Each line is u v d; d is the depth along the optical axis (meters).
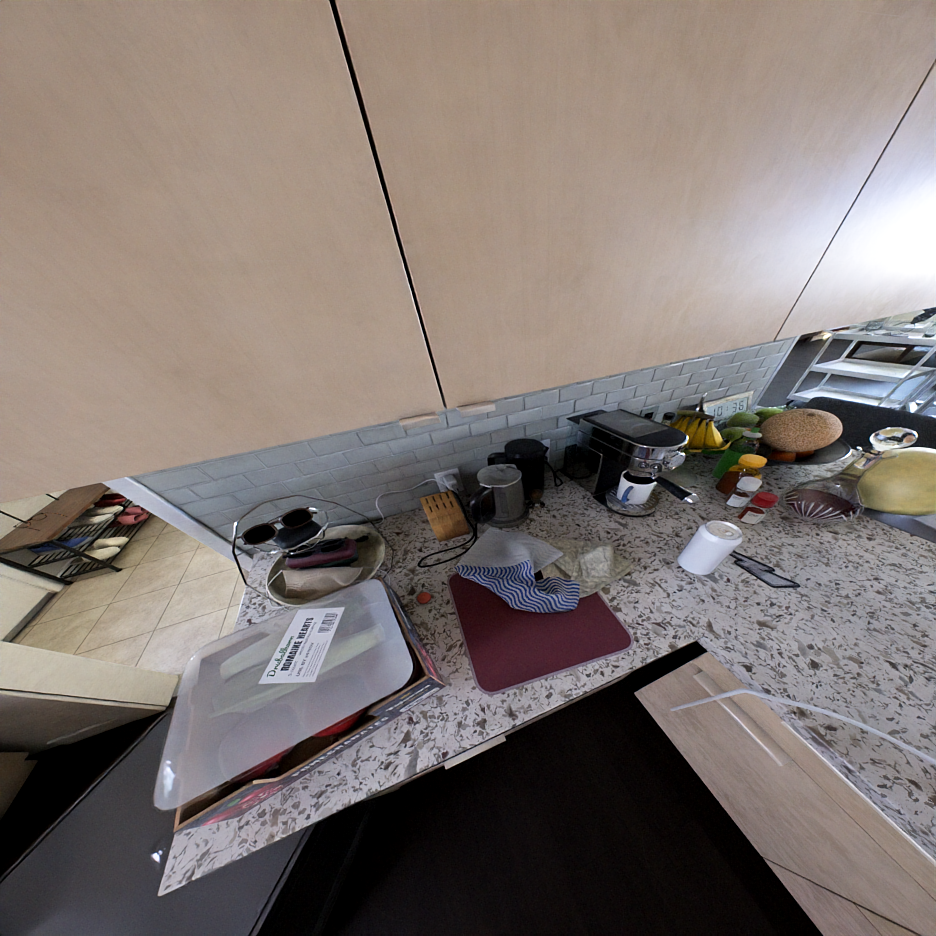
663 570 0.648
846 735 0.404
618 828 0.838
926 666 0.460
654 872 0.772
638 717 1.040
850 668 0.467
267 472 0.664
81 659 1.033
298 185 0.207
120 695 1.086
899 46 0.273
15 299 0.199
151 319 0.227
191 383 0.262
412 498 0.875
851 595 0.563
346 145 0.202
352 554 0.693
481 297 0.296
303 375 0.288
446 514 0.766
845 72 0.272
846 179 0.343
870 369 2.507
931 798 0.352
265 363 0.271
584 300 0.334
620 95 0.232
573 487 0.929
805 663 0.478
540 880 0.779
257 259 0.225
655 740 0.985
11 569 1.659
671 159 0.272
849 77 0.276
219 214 0.204
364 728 0.426
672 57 0.227
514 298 0.307
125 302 0.216
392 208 0.231
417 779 0.963
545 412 0.825
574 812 0.871
